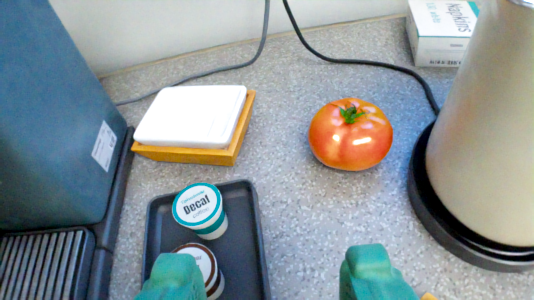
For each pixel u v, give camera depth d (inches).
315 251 11.09
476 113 7.36
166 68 20.28
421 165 11.88
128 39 19.75
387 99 15.13
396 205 11.62
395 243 10.71
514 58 5.73
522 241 8.22
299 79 17.16
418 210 10.88
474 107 7.39
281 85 17.10
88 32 18.95
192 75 18.81
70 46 11.45
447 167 9.20
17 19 8.56
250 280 10.65
